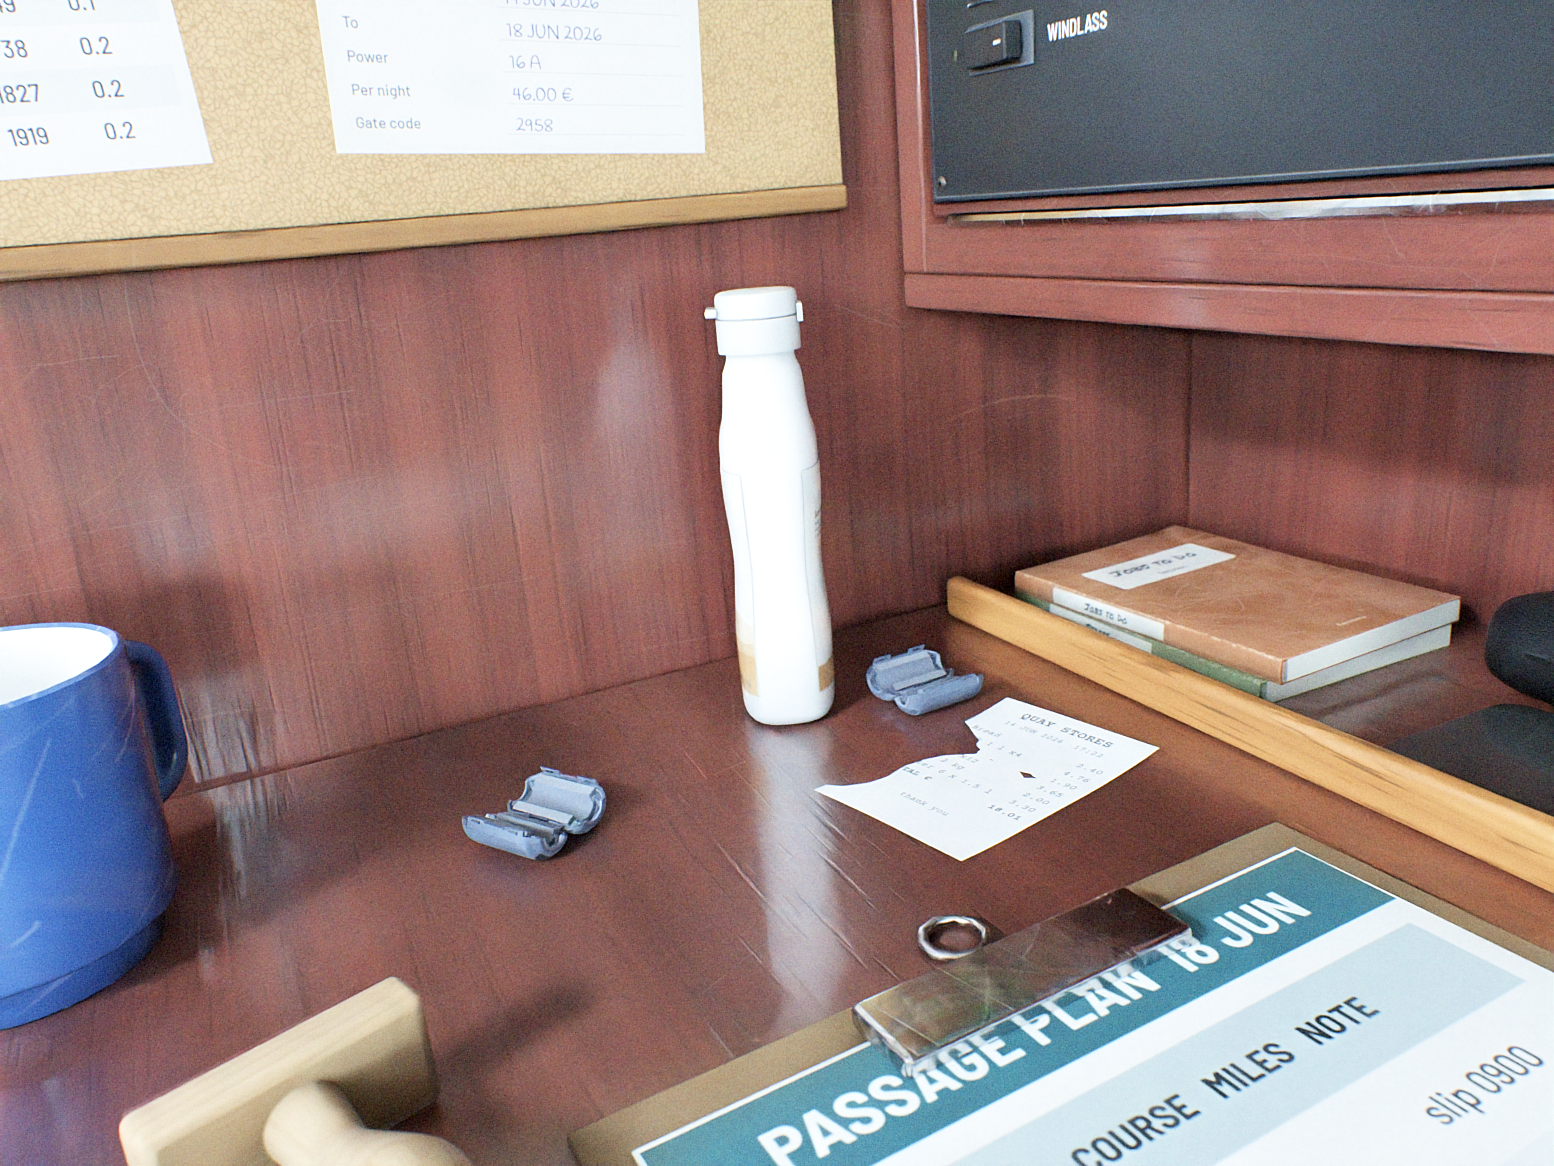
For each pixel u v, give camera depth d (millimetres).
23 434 419
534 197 467
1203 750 433
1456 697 458
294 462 459
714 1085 285
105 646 368
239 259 424
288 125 425
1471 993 294
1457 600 499
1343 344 556
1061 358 606
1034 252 466
